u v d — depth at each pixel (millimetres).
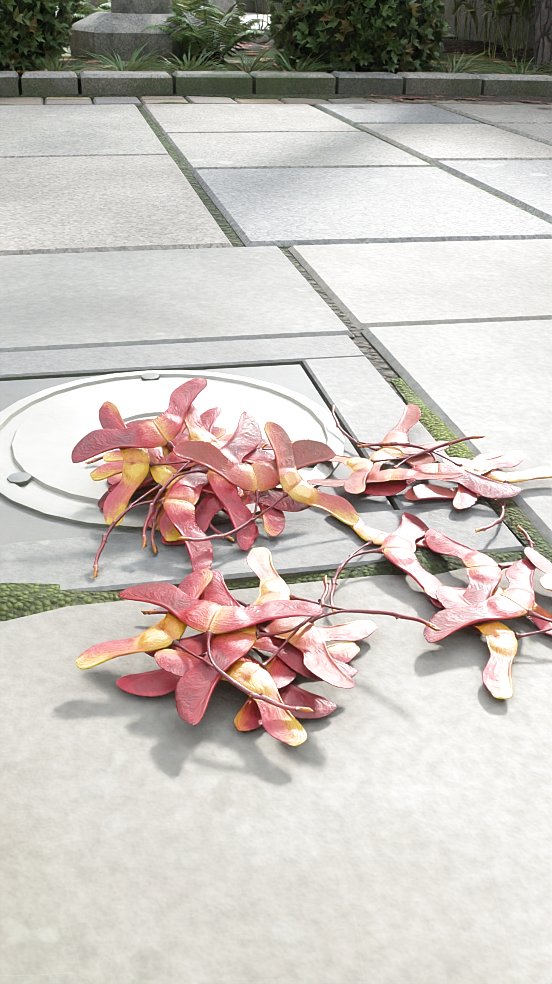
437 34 2358
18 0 2106
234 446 453
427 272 852
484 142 1572
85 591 401
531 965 252
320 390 606
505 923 263
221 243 927
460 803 302
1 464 505
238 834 290
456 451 530
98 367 626
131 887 272
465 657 369
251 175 1248
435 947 256
